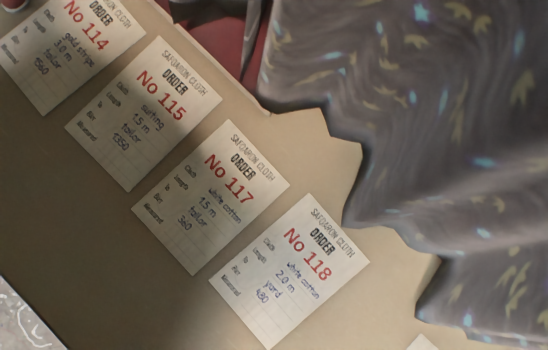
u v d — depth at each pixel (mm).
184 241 436
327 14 220
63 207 439
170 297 434
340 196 439
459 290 342
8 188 439
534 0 150
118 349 432
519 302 268
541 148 165
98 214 438
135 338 433
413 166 242
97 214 438
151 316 434
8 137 442
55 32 445
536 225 234
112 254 436
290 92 306
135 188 439
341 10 218
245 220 436
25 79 443
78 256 436
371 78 253
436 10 187
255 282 434
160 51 445
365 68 256
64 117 443
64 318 434
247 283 434
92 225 438
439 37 200
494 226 263
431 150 222
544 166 192
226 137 441
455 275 355
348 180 439
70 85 442
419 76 234
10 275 436
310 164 440
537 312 251
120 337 433
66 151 441
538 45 148
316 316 433
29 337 1249
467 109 193
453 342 432
